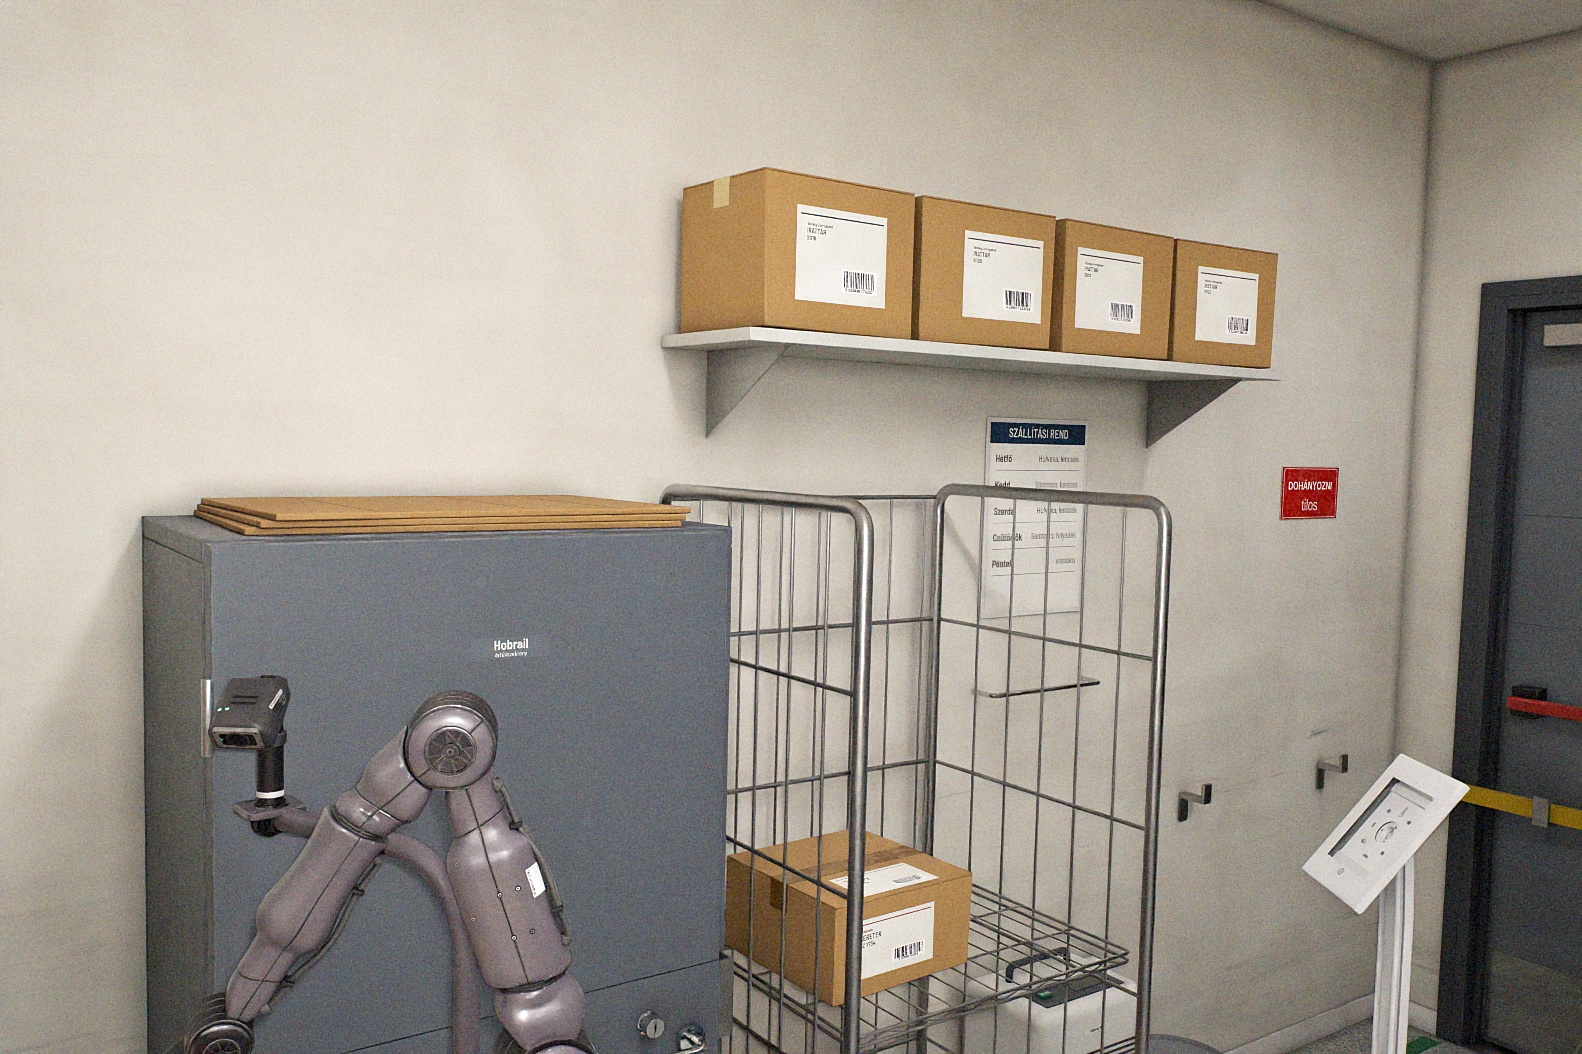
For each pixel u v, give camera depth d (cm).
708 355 236.7
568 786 175.5
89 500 181.1
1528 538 356.0
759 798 251.1
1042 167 282.7
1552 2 317.0
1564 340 342.8
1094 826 308.2
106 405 181.4
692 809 187.2
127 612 184.9
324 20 194.5
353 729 158.1
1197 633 325.4
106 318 180.7
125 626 184.8
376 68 199.4
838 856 224.0
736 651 245.6
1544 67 344.3
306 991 157.1
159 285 184.2
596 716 177.1
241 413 191.8
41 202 175.2
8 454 175.1
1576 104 338.0
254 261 191.3
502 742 169.5
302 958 156.5
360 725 158.5
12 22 171.8
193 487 188.7
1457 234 364.2
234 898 151.5
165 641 170.8
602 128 221.9
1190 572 322.1
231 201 188.9
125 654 185.1
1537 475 353.8
